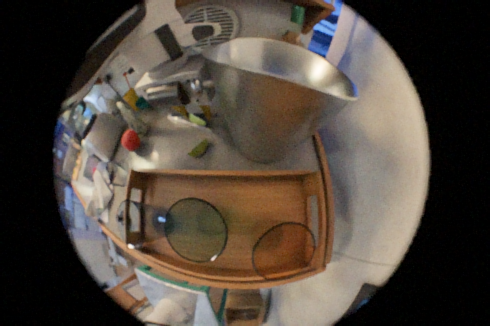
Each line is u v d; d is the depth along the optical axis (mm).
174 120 283
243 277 121
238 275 127
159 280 200
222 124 273
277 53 142
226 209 194
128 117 188
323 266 131
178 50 73
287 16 102
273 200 200
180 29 52
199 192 205
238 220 186
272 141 132
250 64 164
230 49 122
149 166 229
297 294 283
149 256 121
